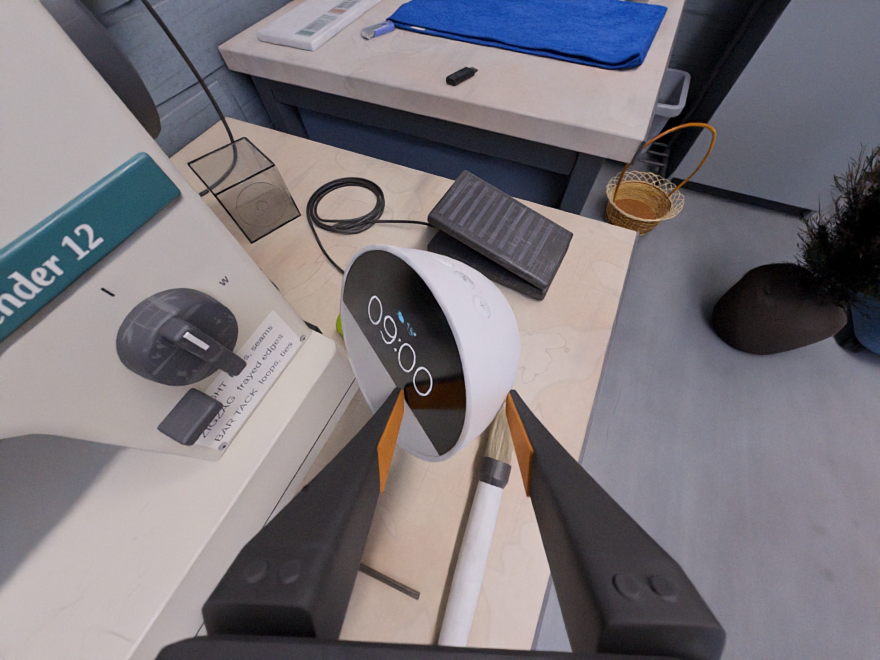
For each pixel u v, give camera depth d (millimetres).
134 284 126
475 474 279
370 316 168
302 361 242
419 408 155
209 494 201
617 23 489
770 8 1097
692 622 57
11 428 109
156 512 197
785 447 996
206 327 143
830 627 798
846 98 1075
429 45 491
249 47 509
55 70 89
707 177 1434
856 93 1057
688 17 1367
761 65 1097
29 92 87
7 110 84
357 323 183
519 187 552
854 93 1059
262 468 213
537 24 497
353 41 506
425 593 241
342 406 293
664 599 60
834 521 901
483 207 350
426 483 276
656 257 1363
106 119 102
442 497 271
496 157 525
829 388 1077
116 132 105
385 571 248
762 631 799
